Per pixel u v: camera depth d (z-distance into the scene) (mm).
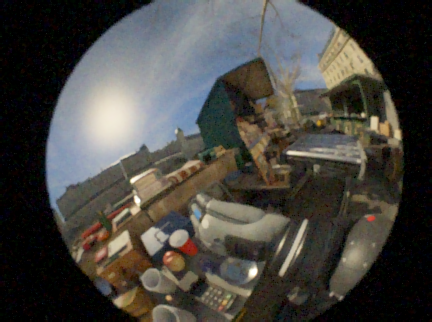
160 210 515
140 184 502
